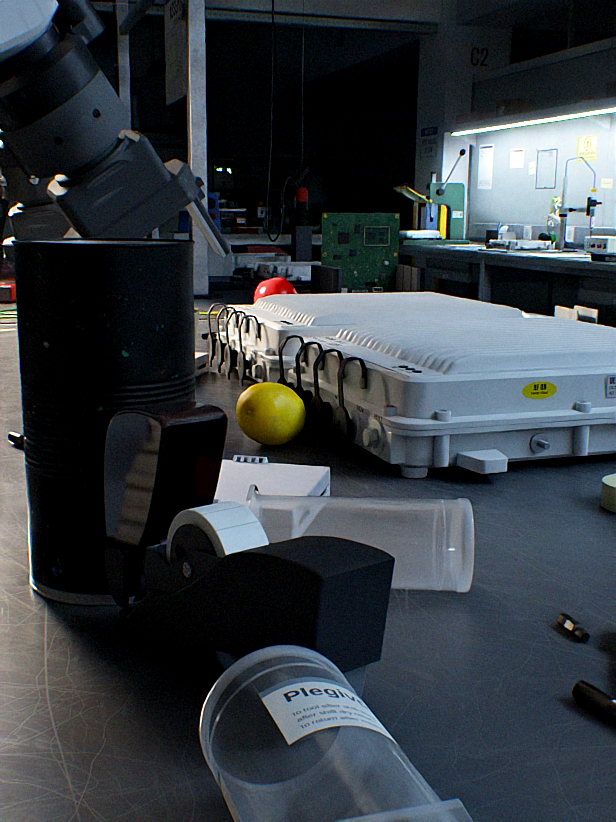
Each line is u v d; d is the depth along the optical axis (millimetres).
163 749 421
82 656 507
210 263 3148
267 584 420
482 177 7092
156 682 480
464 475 859
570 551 670
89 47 11595
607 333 1029
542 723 445
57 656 507
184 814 376
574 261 4650
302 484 731
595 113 5370
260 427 927
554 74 6147
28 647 517
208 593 458
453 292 7513
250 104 12261
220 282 2755
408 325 1077
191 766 408
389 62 8927
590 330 1040
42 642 523
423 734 435
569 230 5986
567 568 638
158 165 796
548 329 1054
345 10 6983
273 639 422
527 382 861
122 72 3593
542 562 649
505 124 6213
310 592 397
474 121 6582
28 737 430
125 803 383
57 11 748
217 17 6751
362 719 330
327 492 776
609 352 900
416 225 7782
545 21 7431
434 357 891
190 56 2403
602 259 4547
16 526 711
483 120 6465
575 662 506
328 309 1241
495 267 5804
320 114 12539
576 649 521
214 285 2753
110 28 11621
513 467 888
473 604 578
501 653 515
